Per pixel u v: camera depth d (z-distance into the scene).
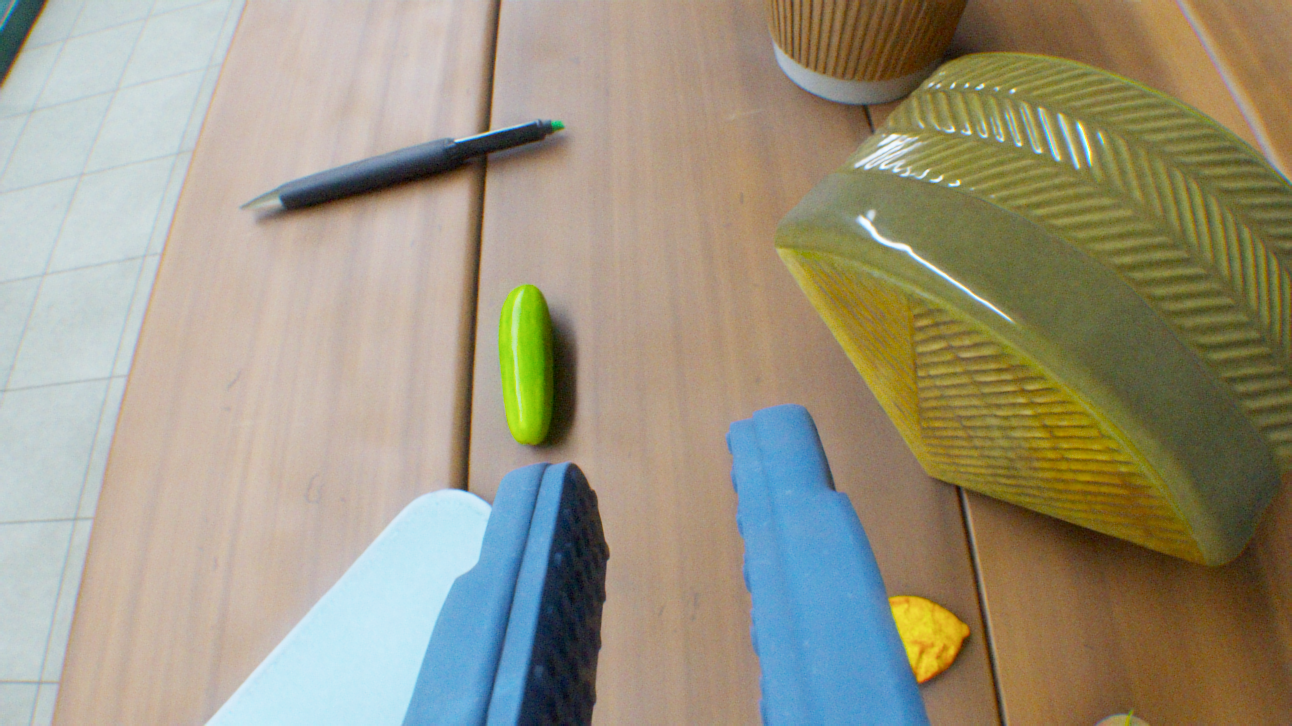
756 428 0.094
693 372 0.259
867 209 0.178
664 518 0.238
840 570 0.068
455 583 0.084
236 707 0.223
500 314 0.280
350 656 0.221
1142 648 0.200
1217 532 0.144
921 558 0.222
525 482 0.098
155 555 0.255
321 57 0.362
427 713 0.067
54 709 0.236
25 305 1.574
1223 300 0.150
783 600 0.068
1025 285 0.152
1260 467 0.147
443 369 0.272
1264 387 0.150
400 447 0.261
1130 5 0.308
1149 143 0.164
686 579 0.229
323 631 0.229
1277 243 0.155
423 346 0.278
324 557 0.247
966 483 0.214
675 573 0.230
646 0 0.346
